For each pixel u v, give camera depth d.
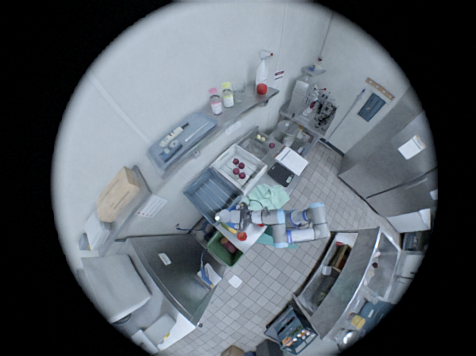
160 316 0.332
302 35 0.540
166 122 0.436
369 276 0.708
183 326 0.322
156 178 0.580
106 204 0.267
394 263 0.526
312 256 1.397
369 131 1.314
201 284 0.718
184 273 0.696
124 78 0.184
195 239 1.431
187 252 0.998
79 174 0.195
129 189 0.318
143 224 0.665
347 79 1.029
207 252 1.362
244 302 1.167
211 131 0.470
